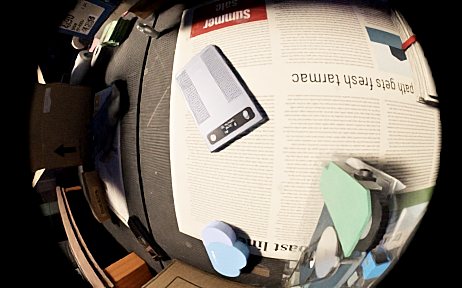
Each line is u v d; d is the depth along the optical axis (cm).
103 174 24.3
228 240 11.2
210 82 12.2
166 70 14.9
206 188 13.4
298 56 9.8
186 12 13.8
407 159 6.3
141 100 16.7
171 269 14.0
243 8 11.1
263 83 11.0
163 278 11.9
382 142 7.6
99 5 5.3
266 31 10.6
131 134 17.9
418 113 5.5
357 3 6.6
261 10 10.5
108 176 22.9
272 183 11.1
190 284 11.8
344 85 8.7
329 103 9.2
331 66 8.9
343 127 8.9
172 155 14.8
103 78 23.5
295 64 10.0
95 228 43.4
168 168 15.2
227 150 12.4
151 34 14.4
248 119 11.1
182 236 15.3
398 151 6.8
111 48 22.8
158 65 15.4
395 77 6.5
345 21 7.7
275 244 11.0
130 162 18.4
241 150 11.9
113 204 23.6
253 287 11.7
